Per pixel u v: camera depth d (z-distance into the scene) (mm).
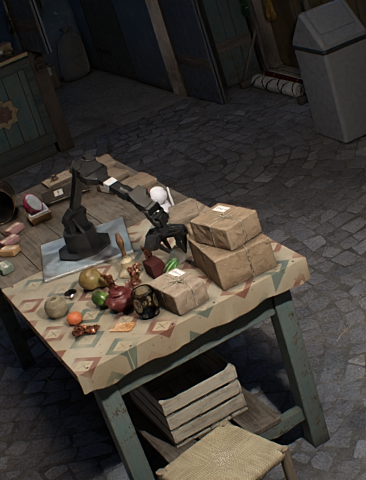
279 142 6482
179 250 3448
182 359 3230
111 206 4146
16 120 7414
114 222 3949
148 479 3288
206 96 7692
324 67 5918
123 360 3039
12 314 4645
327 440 3595
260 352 4287
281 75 7468
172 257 3455
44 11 9531
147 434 3622
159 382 3852
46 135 7543
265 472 2883
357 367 3963
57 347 3179
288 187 5790
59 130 7593
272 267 3230
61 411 4322
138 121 7802
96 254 3720
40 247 3975
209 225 3212
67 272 3653
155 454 3841
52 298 3368
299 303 4563
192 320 3110
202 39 7299
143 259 3586
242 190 5941
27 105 7426
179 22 7506
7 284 3745
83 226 3774
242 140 6716
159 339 3074
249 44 7836
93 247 3760
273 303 3327
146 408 3659
